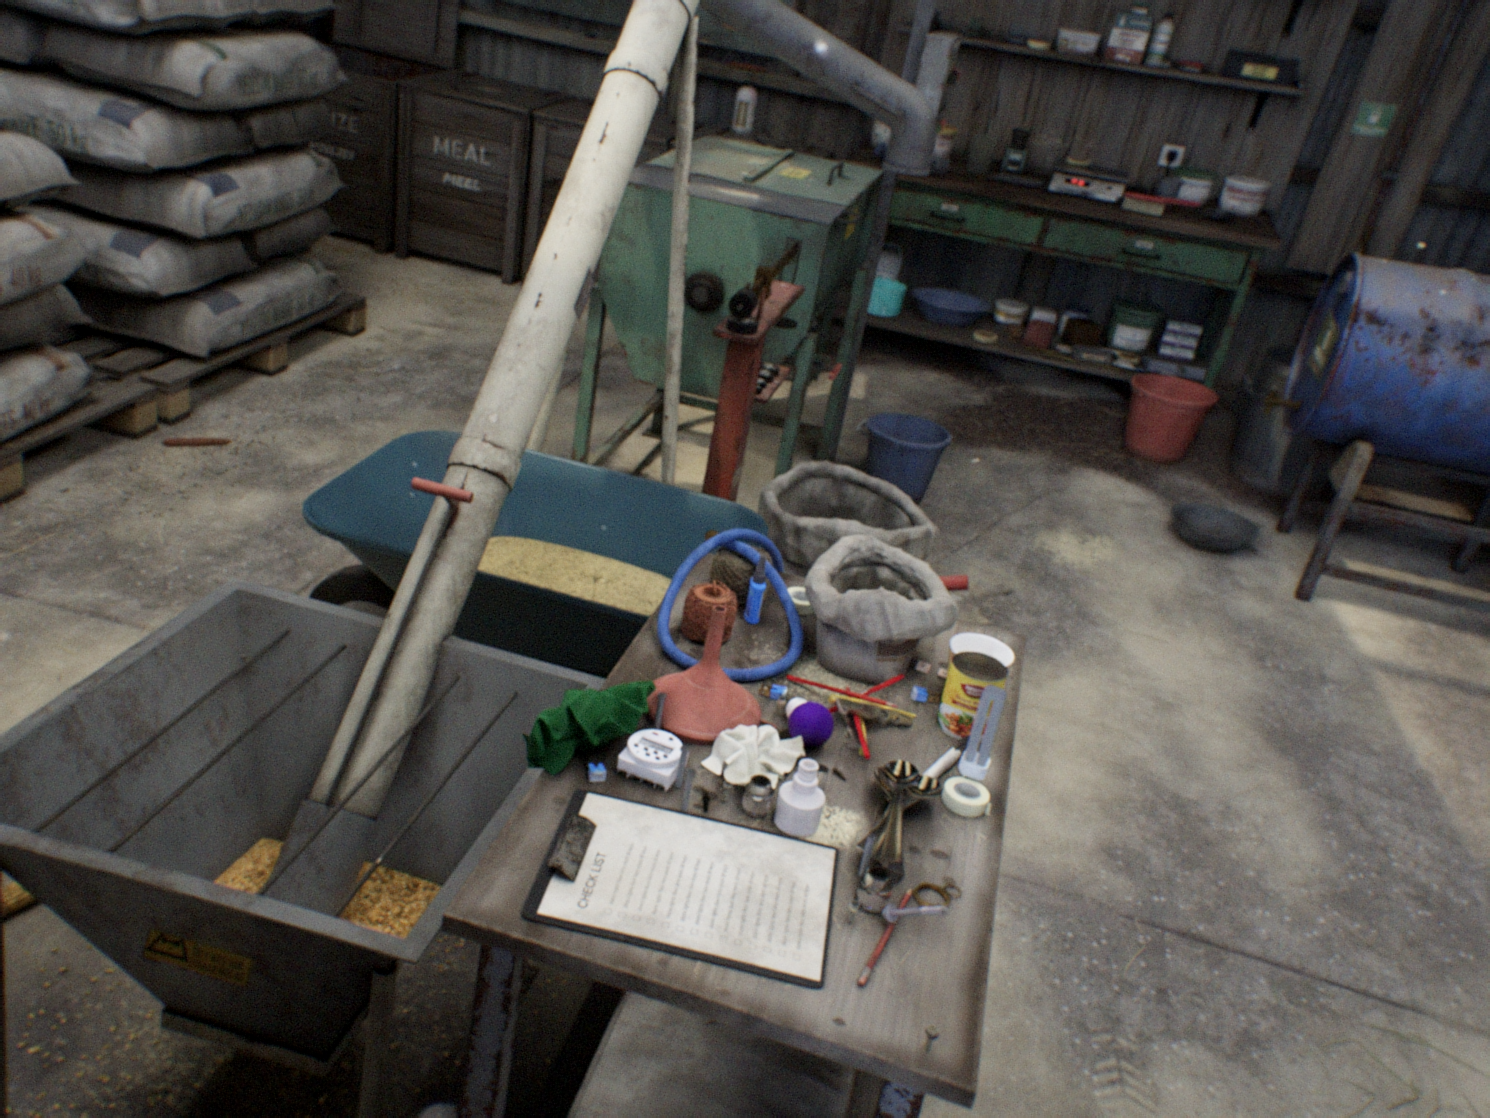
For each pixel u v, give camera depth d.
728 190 3.667
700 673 1.768
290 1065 2.039
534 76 6.619
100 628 3.201
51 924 2.392
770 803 1.653
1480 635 4.355
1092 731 3.461
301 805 2.131
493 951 1.462
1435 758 3.627
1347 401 4.146
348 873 2.100
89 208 4.216
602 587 2.884
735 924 1.448
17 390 3.640
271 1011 1.950
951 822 1.678
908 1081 1.329
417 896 2.195
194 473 3.983
